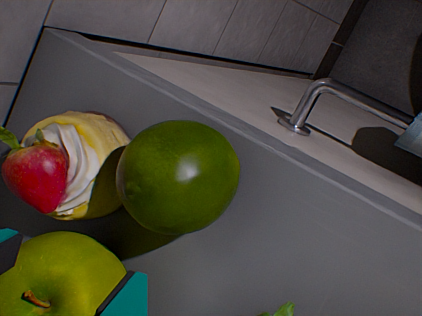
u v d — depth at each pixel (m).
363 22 1.202
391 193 0.426
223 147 0.364
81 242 0.395
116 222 0.443
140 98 0.427
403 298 0.367
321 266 0.386
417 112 1.176
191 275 0.423
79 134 0.403
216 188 0.353
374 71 1.201
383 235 0.369
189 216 0.351
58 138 0.399
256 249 0.402
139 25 0.564
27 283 0.368
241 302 0.409
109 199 0.412
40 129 0.403
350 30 1.196
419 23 1.162
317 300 0.388
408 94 1.180
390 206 0.378
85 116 0.416
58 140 0.400
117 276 0.398
